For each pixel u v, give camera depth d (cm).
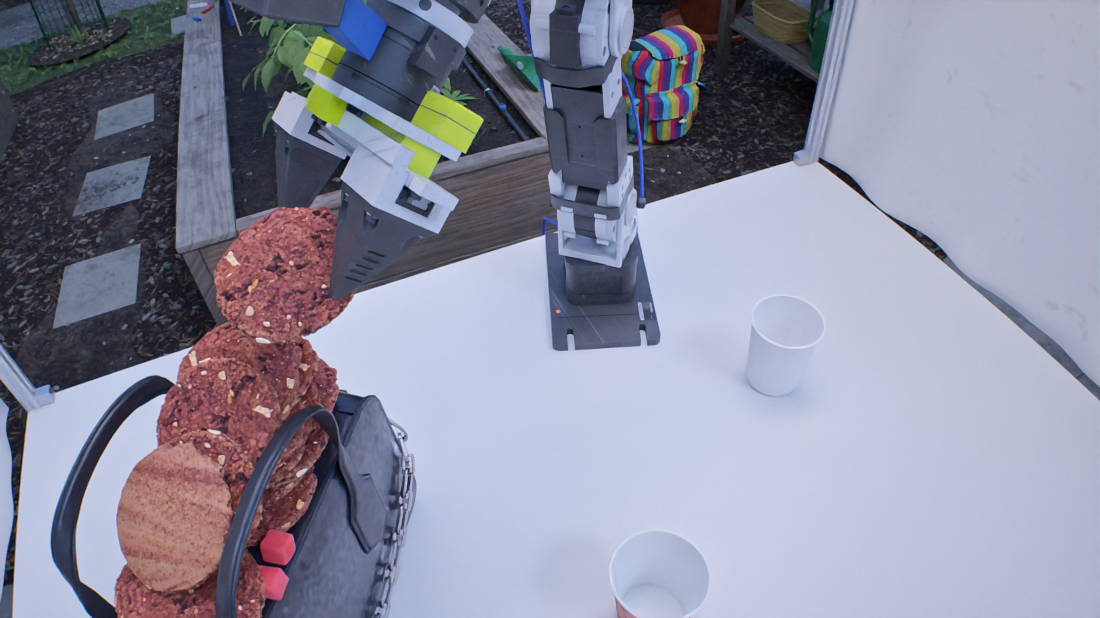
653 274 90.3
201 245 142.7
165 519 38.8
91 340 192.0
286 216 40.6
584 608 59.3
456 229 168.4
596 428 73.3
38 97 325.4
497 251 94.9
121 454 72.3
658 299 87.0
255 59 218.1
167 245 223.5
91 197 248.4
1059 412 71.0
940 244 92.3
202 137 174.5
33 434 74.3
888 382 75.8
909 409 72.9
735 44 318.2
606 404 75.5
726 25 277.8
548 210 176.0
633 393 76.5
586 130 65.7
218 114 183.4
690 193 103.0
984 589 57.4
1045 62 68.0
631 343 81.0
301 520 45.5
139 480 39.9
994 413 71.6
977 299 84.7
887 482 66.6
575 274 81.7
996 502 63.8
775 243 94.0
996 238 81.6
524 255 94.1
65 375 182.1
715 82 289.6
